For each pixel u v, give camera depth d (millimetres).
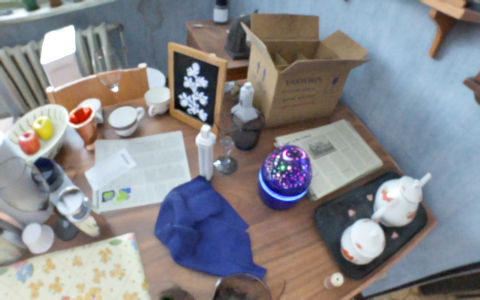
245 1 1477
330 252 498
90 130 578
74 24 1330
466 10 311
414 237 524
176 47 573
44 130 564
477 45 395
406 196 470
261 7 1315
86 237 456
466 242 493
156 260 453
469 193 476
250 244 501
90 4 1184
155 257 457
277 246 502
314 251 499
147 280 421
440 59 488
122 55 1698
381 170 675
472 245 479
